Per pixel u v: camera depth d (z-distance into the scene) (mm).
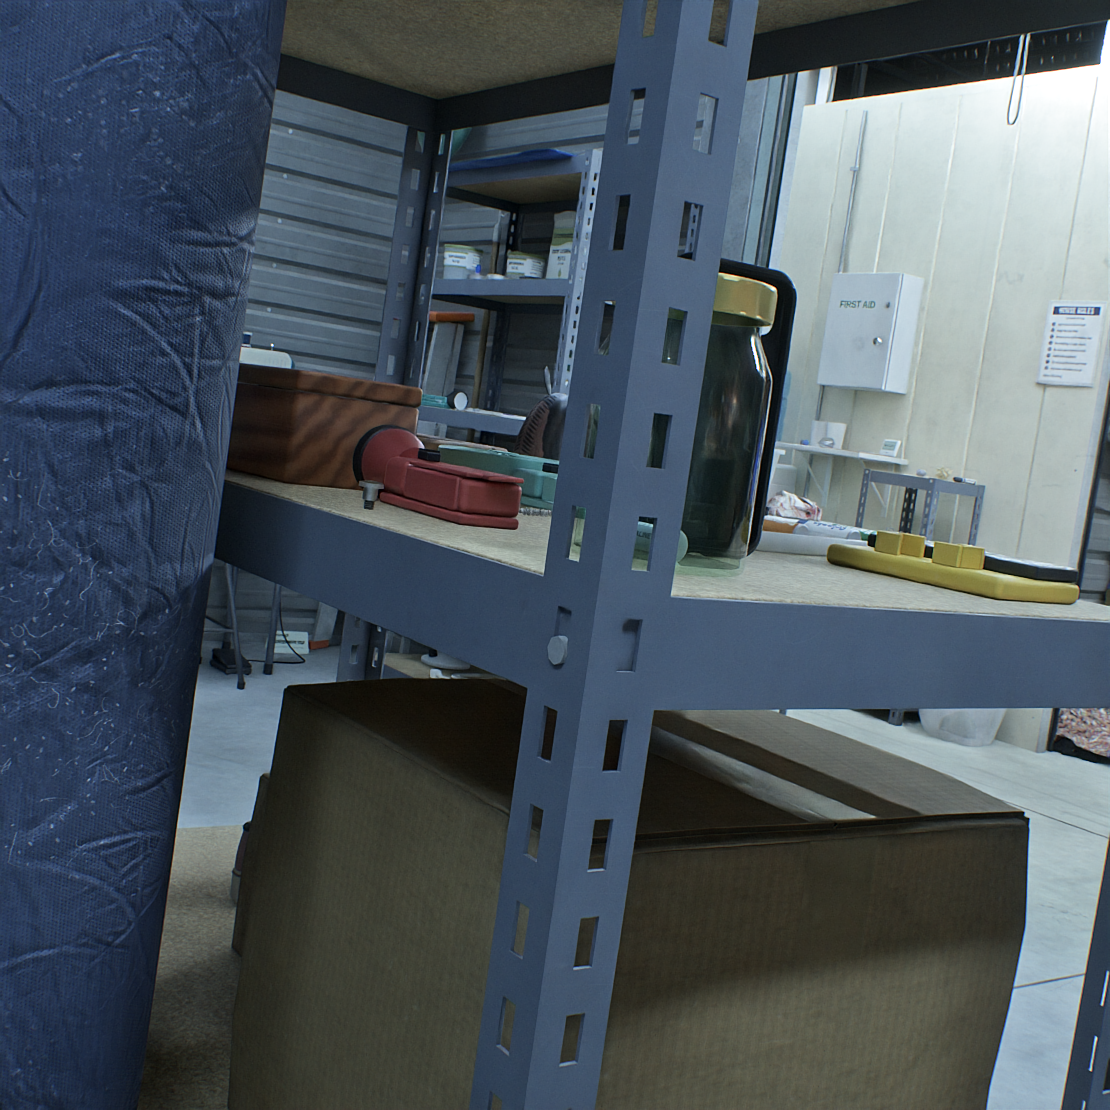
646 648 530
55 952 606
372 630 1502
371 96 1410
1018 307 5288
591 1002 541
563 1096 540
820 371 5880
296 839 818
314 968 779
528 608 551
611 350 515
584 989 538
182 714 650
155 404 601
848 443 5941
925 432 5606
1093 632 700
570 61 1224
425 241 1462
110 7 564
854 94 8510
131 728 617
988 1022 790
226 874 1297
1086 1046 801
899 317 5600
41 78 553
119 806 618
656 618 531
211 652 4784
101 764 608
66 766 596
